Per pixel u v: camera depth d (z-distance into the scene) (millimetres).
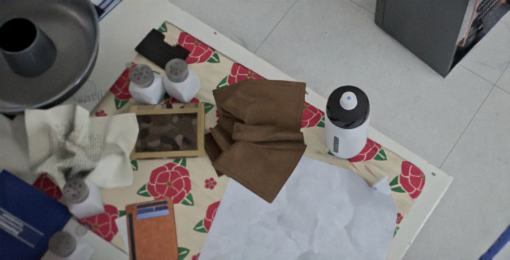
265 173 1509
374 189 1469
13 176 1475
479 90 2397
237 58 1601
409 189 1503
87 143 1525
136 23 1627
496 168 2306
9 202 1457
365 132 1430
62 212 1451
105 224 1471
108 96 1565
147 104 1536
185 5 2492
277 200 1491
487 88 2399
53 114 1489
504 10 2482
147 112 1525
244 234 1466
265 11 2488
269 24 2471
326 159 1522
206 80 1581
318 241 1463
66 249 1358
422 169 1519
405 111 2369
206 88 1574
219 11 2486
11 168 1510
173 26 1625
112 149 1520
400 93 2390
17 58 1511
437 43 2264
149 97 1505
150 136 1513
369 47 2446
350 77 2408
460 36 2170
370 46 2447
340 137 1411
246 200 1490
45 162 1508
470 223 2245
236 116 1527
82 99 1564
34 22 1522
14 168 1510
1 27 1527
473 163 2311
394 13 2321
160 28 1622
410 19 2276
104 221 1474
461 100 2384
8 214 1448
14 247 1427
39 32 1520
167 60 1589
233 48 1609
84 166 1473
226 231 1468
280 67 2417
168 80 1504
